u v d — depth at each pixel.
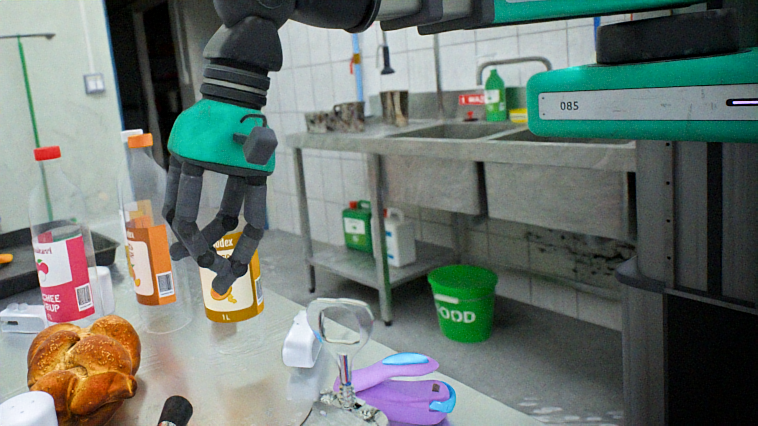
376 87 2.958
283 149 3.838
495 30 2.304
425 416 0.507
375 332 2.312
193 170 0.436
